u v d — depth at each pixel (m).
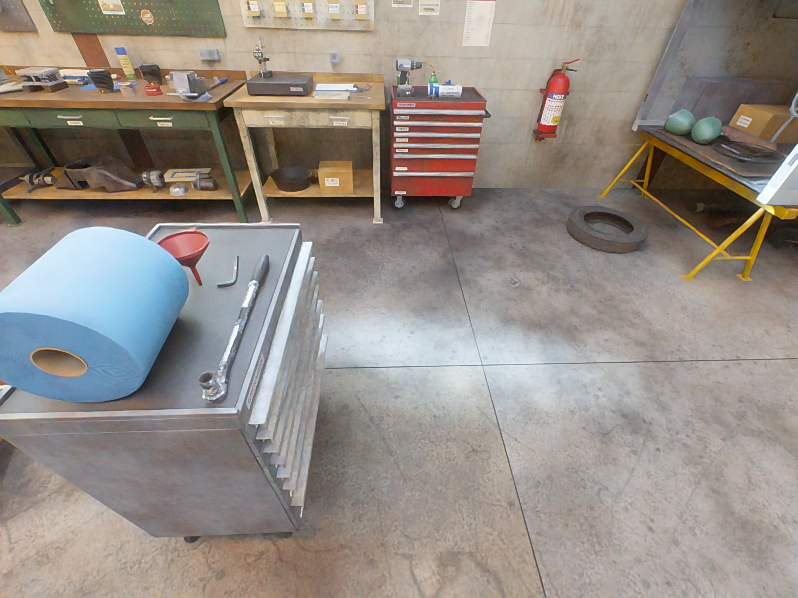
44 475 1.386
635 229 2.737
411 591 1.149
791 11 2.670
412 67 2.461
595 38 2.727
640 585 1.177
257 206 3.093
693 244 2.809
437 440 1.535
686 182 3.569
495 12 2.594
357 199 3.245
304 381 1.096
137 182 2.758
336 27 2.594
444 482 1.406
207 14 2.512
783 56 2.752
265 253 1.052
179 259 0.812
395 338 1.974
